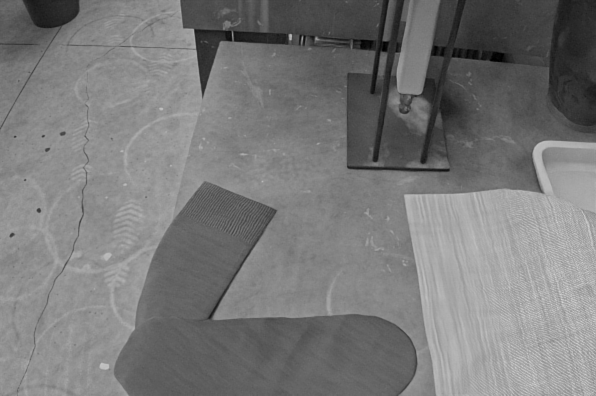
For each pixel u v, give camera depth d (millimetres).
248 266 393
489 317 427
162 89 1574
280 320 369
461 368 384
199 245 386
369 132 523
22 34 1526
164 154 1414
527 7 649
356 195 473
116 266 1146
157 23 1776
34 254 1075
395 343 386
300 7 577
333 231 440
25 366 902
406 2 460
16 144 1248
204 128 470
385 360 375
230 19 563
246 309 369
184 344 330
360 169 495
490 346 407
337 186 473
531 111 627
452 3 622
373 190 483
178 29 1787
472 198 506
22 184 1179
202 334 340
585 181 568
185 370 320
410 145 528
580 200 546
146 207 1283
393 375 369
